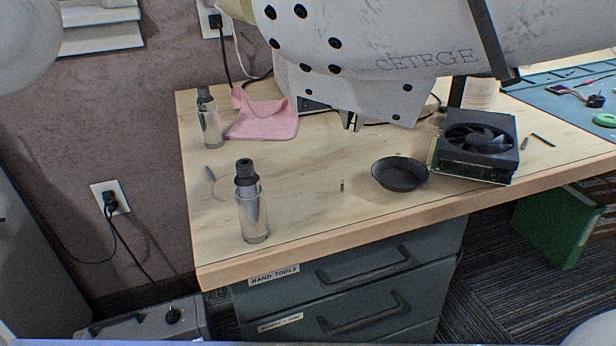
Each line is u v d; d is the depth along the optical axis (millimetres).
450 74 123
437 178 548
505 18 90
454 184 534
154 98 904
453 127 599
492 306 1197
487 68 113
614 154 580
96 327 844
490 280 1283
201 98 604
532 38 93
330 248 469
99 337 822
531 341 1094
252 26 890
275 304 545
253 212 424
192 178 578
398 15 106
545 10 84
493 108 693
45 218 976
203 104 605
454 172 548
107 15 738
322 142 654
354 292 597
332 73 152
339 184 547
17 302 799
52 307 941
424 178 528
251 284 503
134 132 932
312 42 135
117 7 765
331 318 616
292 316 575
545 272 1301
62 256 1055
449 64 115
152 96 900
